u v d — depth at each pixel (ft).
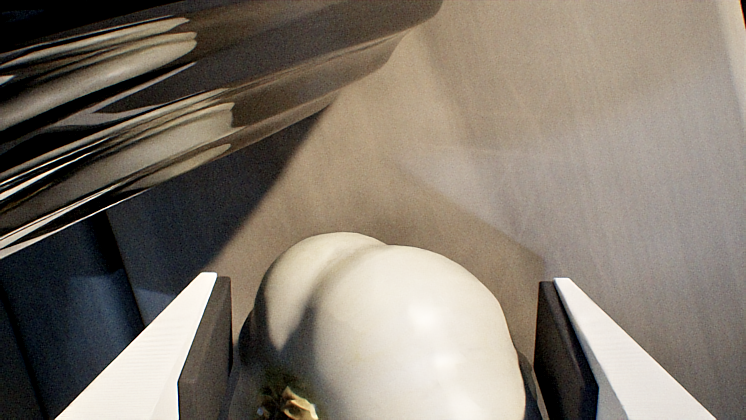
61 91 0.182
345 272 0.443
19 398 0.593
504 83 0.495
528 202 0.507
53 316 0.597
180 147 0.278
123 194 0.297
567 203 0.502
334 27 0.313
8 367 0.589
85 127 0.197
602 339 0.420
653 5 0.469
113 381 0.373
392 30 0.372
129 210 0.566
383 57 0.428
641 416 0.352
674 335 0.506
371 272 0.437
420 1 0.392
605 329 0.431
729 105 0.471
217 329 0.452
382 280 0.433
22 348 0.609
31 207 0.217
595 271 0.508
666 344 0.508
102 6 0.169
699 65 0.470
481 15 0.490
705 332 0.501
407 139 0.515
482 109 0.501
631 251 0.501
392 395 0.420
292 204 0.540
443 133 0.509
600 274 0.507
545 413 0.534
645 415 0.353
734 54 0.466
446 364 0.423
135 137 0.243
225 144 0.350
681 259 0.495
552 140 0.496
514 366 0.449
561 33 0.482
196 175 0.550
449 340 0.426
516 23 0.487
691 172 0.484
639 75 0.478
